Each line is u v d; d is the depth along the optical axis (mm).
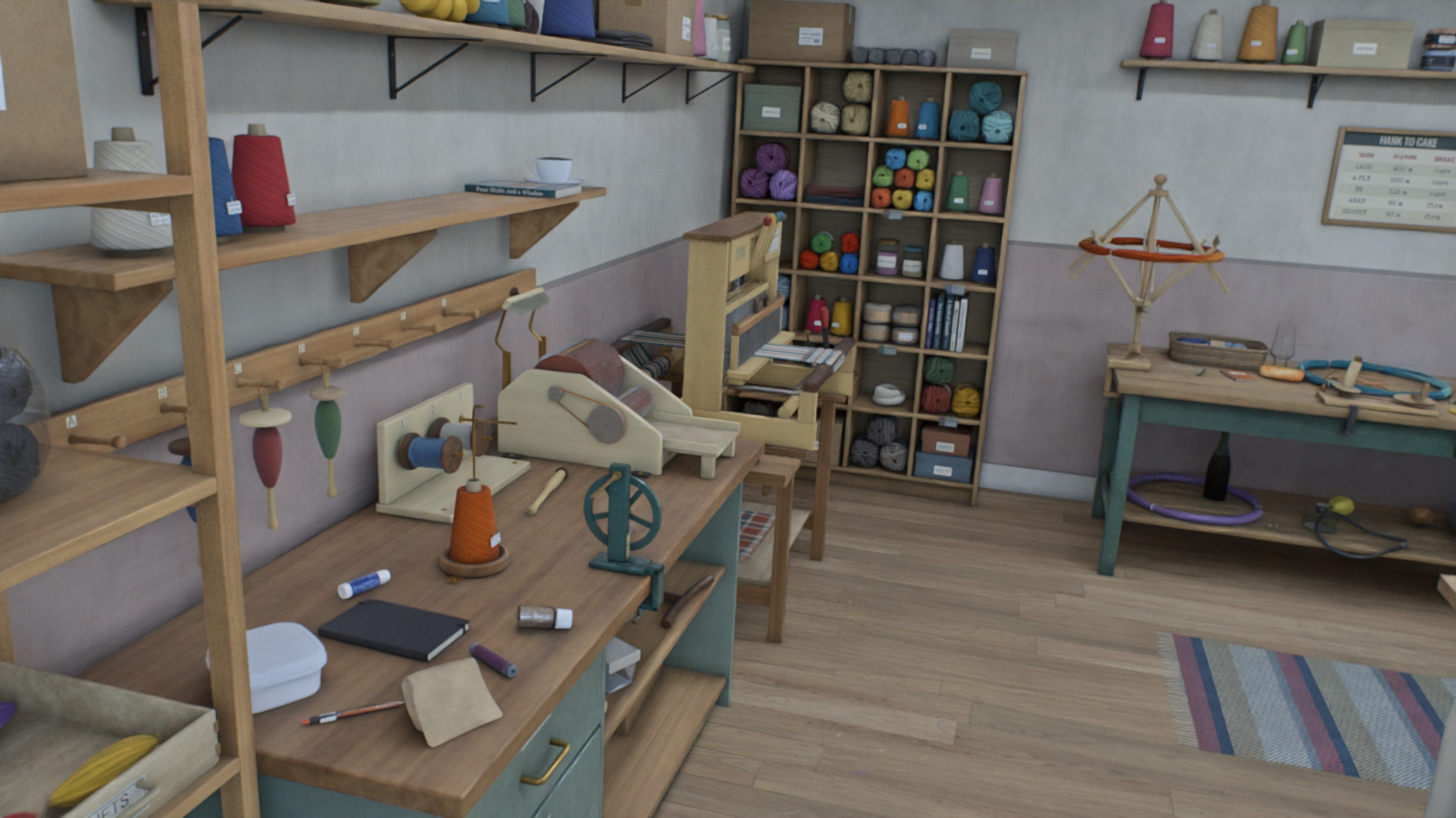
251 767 1424
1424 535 4105
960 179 4572
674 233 4259
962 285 4593
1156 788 2865
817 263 4772
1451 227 4278
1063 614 3829
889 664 3429
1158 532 4626
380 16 1836
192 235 1220
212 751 1369
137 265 1430
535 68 2930
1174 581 4146
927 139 4566
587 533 2280
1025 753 2992
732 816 2670
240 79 1874
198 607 1885
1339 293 4458
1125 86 4488
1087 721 3164
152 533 1803
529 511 2353
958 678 3366
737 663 3390
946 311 4662
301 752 1497
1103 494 4515
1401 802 2858
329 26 1988
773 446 3363
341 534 2214
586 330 3510
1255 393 3896
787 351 3668
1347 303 4459
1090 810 2761
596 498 2477
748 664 3387
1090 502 4942
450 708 1552
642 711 2922
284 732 1541
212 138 1639
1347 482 4628
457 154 2601
